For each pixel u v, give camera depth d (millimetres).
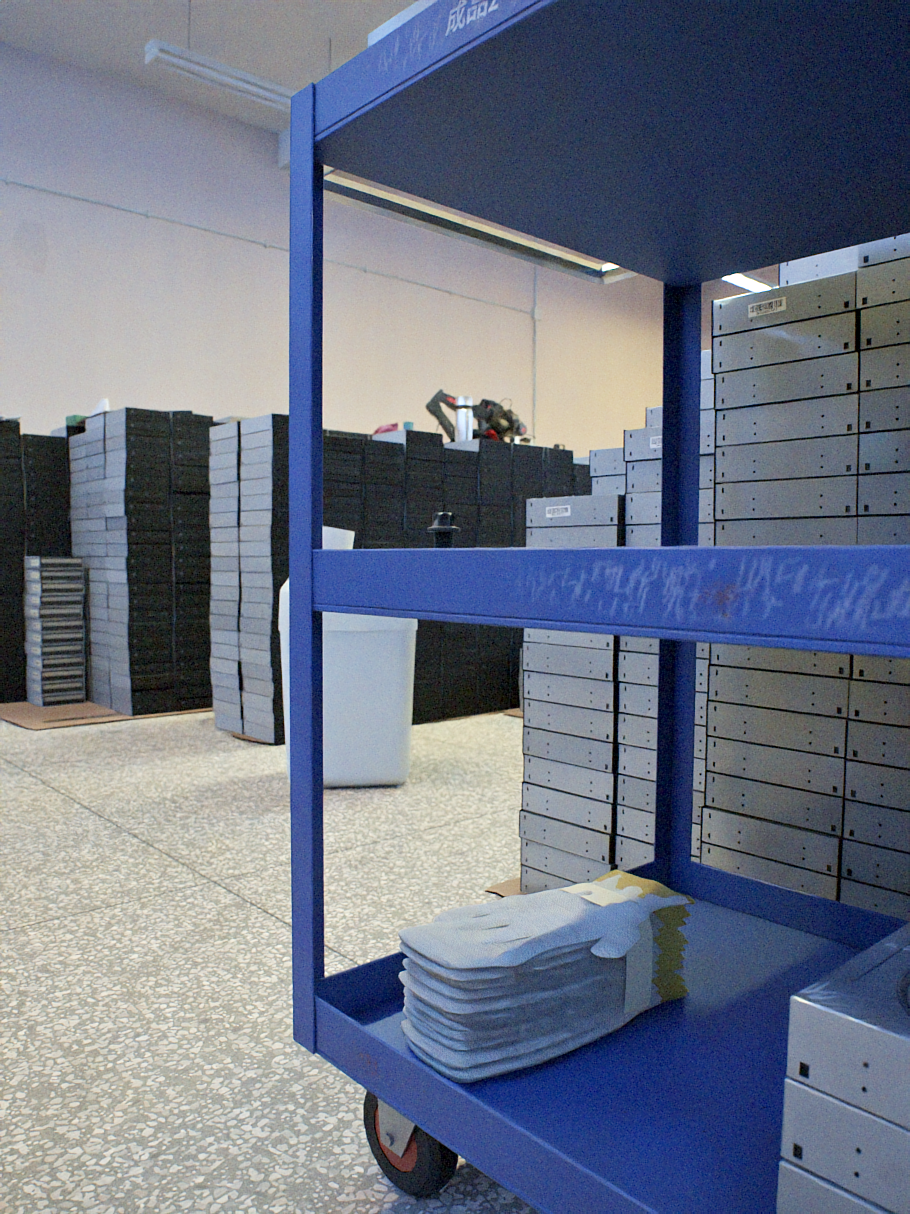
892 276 887
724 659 1051
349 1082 868
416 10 620
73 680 3072
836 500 943
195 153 5724
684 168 691
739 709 1037
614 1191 474
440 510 2805
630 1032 715
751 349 1008
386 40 588
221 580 2640
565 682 1296
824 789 963
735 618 413
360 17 4756
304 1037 697
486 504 2929
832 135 629
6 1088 842
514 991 650
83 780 2053
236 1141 773
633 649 1211
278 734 2459
